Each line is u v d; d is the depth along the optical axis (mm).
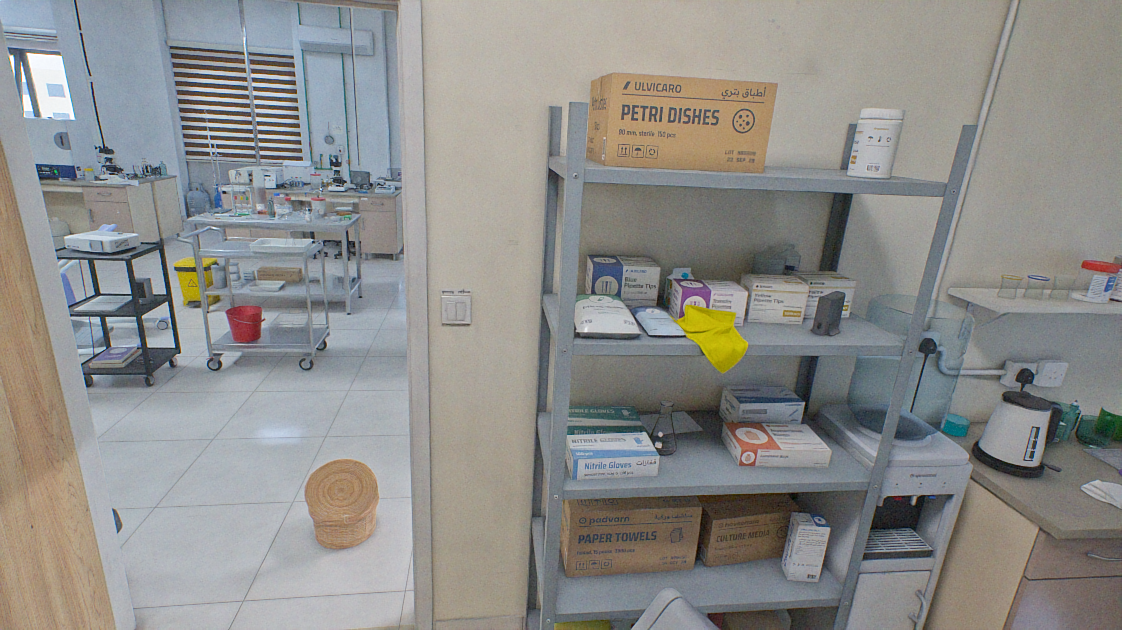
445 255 1654
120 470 2944
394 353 4552
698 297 1499
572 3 1491
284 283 5429
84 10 8066
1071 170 1826
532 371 1804
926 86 1681
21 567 1510
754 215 1737
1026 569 1633
